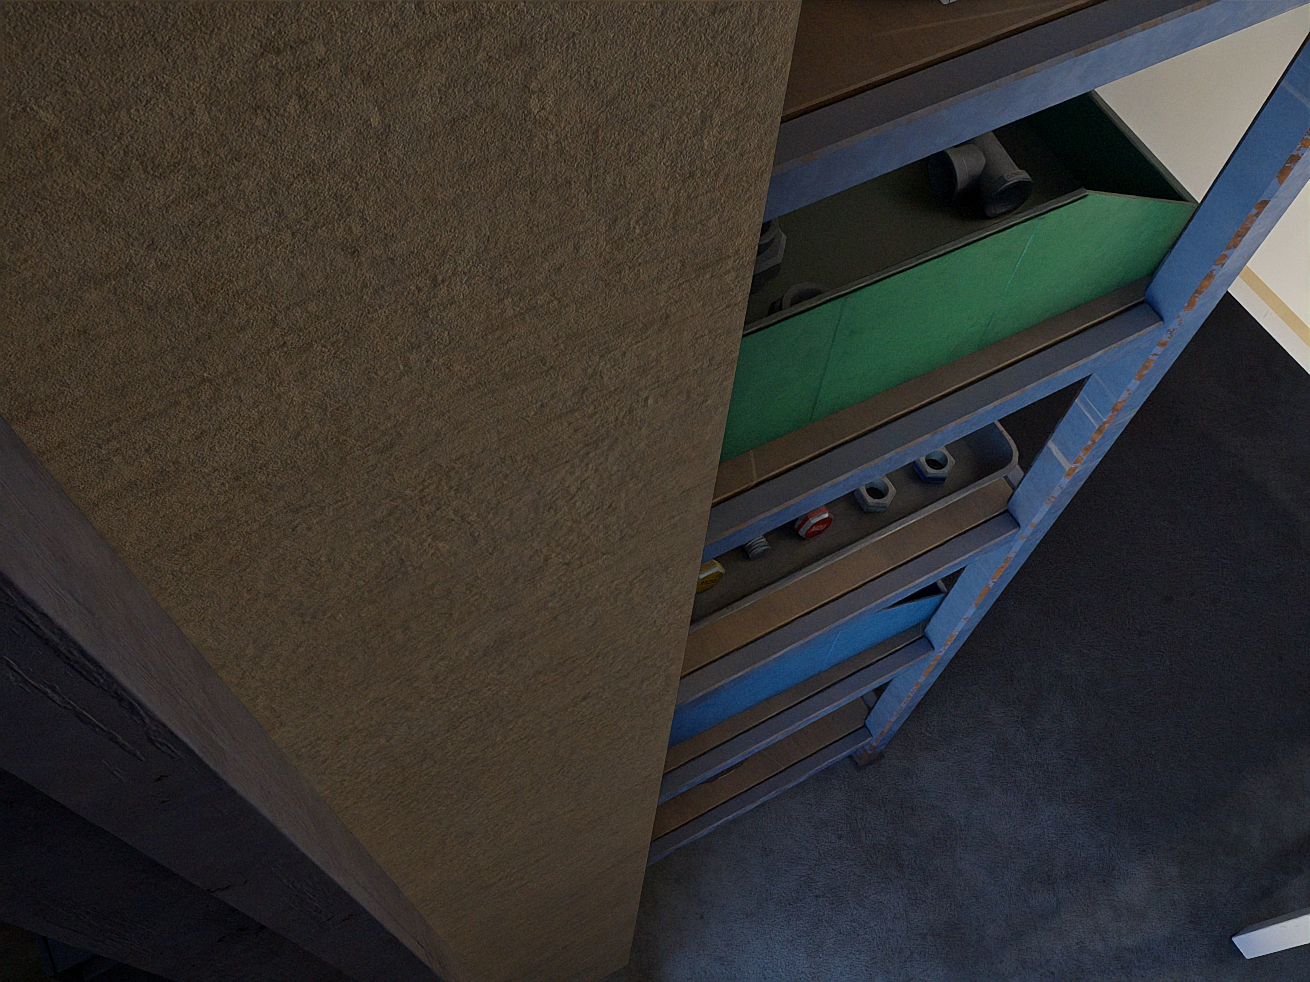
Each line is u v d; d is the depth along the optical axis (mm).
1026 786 1691
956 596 1197
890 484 1019
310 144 193
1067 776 1700
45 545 195
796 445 709
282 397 243
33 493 204
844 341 645
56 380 207
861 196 797
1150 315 768
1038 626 1808
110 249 190
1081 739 1727
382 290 231
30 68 159
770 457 704
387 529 308
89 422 220
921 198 798
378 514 300
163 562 270
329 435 262
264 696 353
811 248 774
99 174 178
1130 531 1892
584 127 222
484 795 559
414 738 447
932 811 1669
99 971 401
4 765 210
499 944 926
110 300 199
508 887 762
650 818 810
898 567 1008
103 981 1520
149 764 239
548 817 659
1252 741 1736
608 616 444
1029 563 1858
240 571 289
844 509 1024
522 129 215
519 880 761
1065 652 1790
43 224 180
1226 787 1702
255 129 185
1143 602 1834
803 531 991
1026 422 1980
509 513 336
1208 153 1026
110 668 203
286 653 337
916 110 430
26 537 185
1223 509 1918
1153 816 1678
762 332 593
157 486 246
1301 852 1662
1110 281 756
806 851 1636
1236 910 1621
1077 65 455
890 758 1702
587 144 226
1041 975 1572
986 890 1621
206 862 302
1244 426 1995
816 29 446
